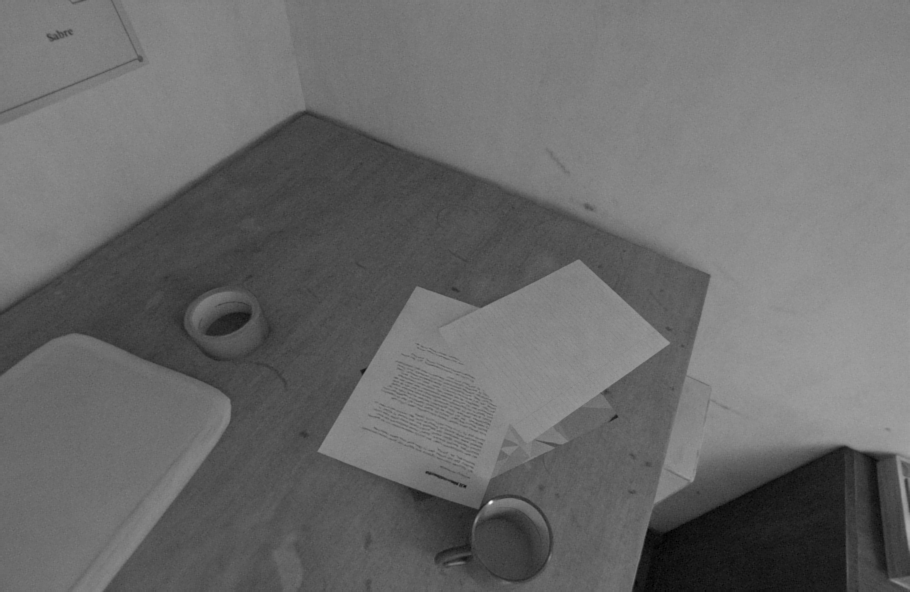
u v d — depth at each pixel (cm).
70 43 60.1
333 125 98.9
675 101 67.6
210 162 86.9
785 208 71.0
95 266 70.6
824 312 80.2
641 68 66.6
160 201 81.0
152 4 66.8
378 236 80.1
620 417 63.6
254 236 77.4
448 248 79.9
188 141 80.9
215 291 64.1
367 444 58.0
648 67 66.1
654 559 171.2
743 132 66.4
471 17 72.6
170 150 78.6
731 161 69.9
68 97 62.3
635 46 65.0
